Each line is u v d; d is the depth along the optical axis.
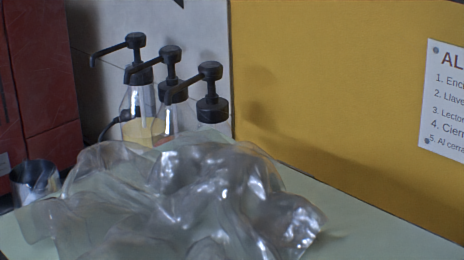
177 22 0.964
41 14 1.023
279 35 0.828
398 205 0.771
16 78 1.026
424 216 0.746
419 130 0.712
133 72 0.839
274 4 0.816
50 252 0.557
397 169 0.755
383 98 0.736
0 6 0.966
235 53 0.904
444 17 0.639
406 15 0.674
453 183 0.699
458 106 0.657
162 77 1.042
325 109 0.811
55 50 1.064
